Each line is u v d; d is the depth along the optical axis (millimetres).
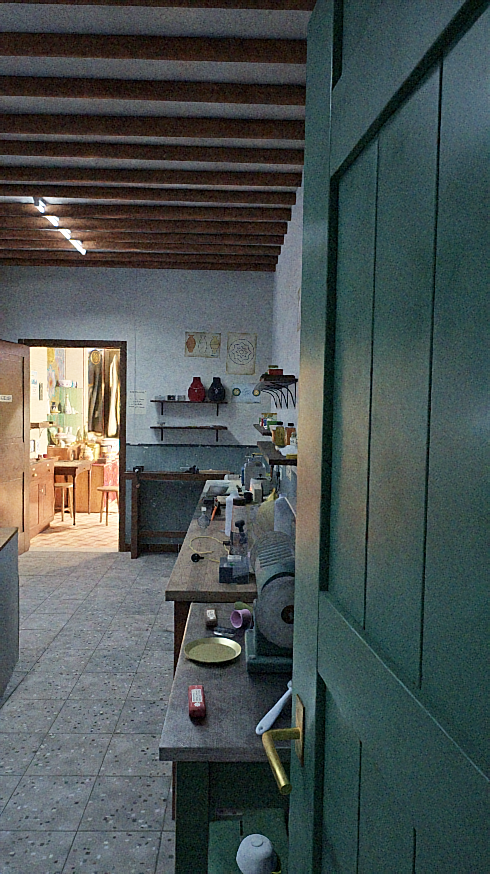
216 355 5761
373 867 600
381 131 599
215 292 5731
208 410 5789
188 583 2075
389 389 571
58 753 2455
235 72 2342
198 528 3014
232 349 5761
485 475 405
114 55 2129
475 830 391
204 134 2723
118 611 4157
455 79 451
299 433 875
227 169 3299
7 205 3868
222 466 5819
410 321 526
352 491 675
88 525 7099
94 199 3820
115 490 7074
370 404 623
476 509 416
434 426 479
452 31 447
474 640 416
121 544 5830
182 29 2081
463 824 407
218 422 5797
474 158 423
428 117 495
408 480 527
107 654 3438
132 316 5730
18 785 2245
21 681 3090
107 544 6150
